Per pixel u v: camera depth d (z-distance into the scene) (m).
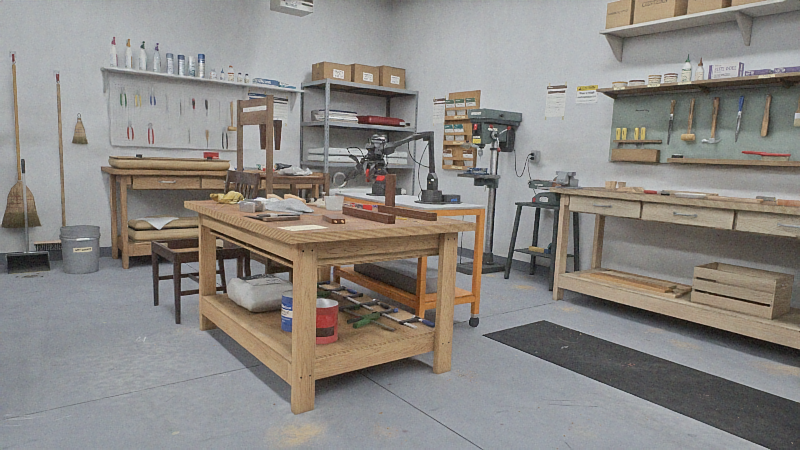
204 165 4.910
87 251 4.394
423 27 6.251
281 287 2.874
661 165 4.115
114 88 4.940
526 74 5.097
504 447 2.001
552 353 2.995
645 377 2.708
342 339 2.479
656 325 3.630
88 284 4.079
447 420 2.190
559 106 4.820
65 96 4.740
